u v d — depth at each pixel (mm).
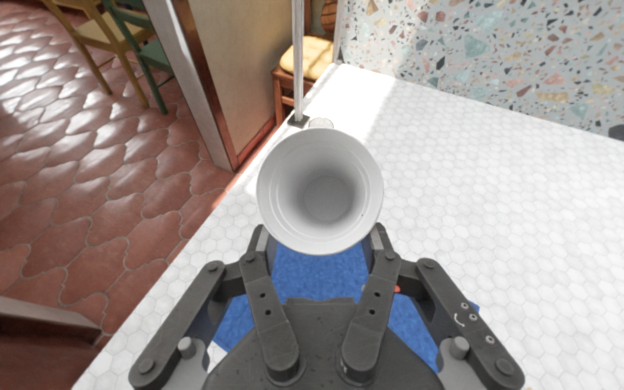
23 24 2646
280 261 557
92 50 2413
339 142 166
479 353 90
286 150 169
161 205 1489
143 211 1463
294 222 195
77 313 1141
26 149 1696
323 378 86
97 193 1521
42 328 869
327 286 530
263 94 1627
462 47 808
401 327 491
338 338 97
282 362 83
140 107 1970
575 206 667
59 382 669
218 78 1206
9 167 1609
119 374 440
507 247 596
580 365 469
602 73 713
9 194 1499
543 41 716
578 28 668
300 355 92
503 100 872
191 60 1029
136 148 1732
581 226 634
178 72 1121
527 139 806
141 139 1781
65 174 1592
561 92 786
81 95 2029
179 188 1560
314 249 156
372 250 141
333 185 261
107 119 1883
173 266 547
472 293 535
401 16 816
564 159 762
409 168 723
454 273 558
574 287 549
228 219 614
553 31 692
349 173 213
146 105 1966
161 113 1939
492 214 646
